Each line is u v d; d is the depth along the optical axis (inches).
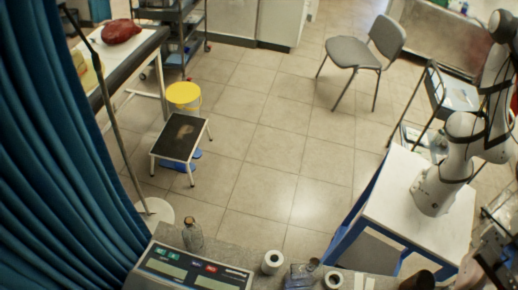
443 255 31.00
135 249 28.44
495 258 13.62
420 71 129.37
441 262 31.61
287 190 77.20
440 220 34.58
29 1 8.78
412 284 24.24
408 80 121.39
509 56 21.17
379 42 93.73
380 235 69.95
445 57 123.32
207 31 120.76
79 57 50.78
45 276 14.31
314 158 85.31
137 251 28.90
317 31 141.50
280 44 119.61
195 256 26.85
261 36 118.94
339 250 42.99
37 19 10.63
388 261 52.32
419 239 32.58
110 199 21.16
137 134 85.07
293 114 96.98
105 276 22.30
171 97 82.27
